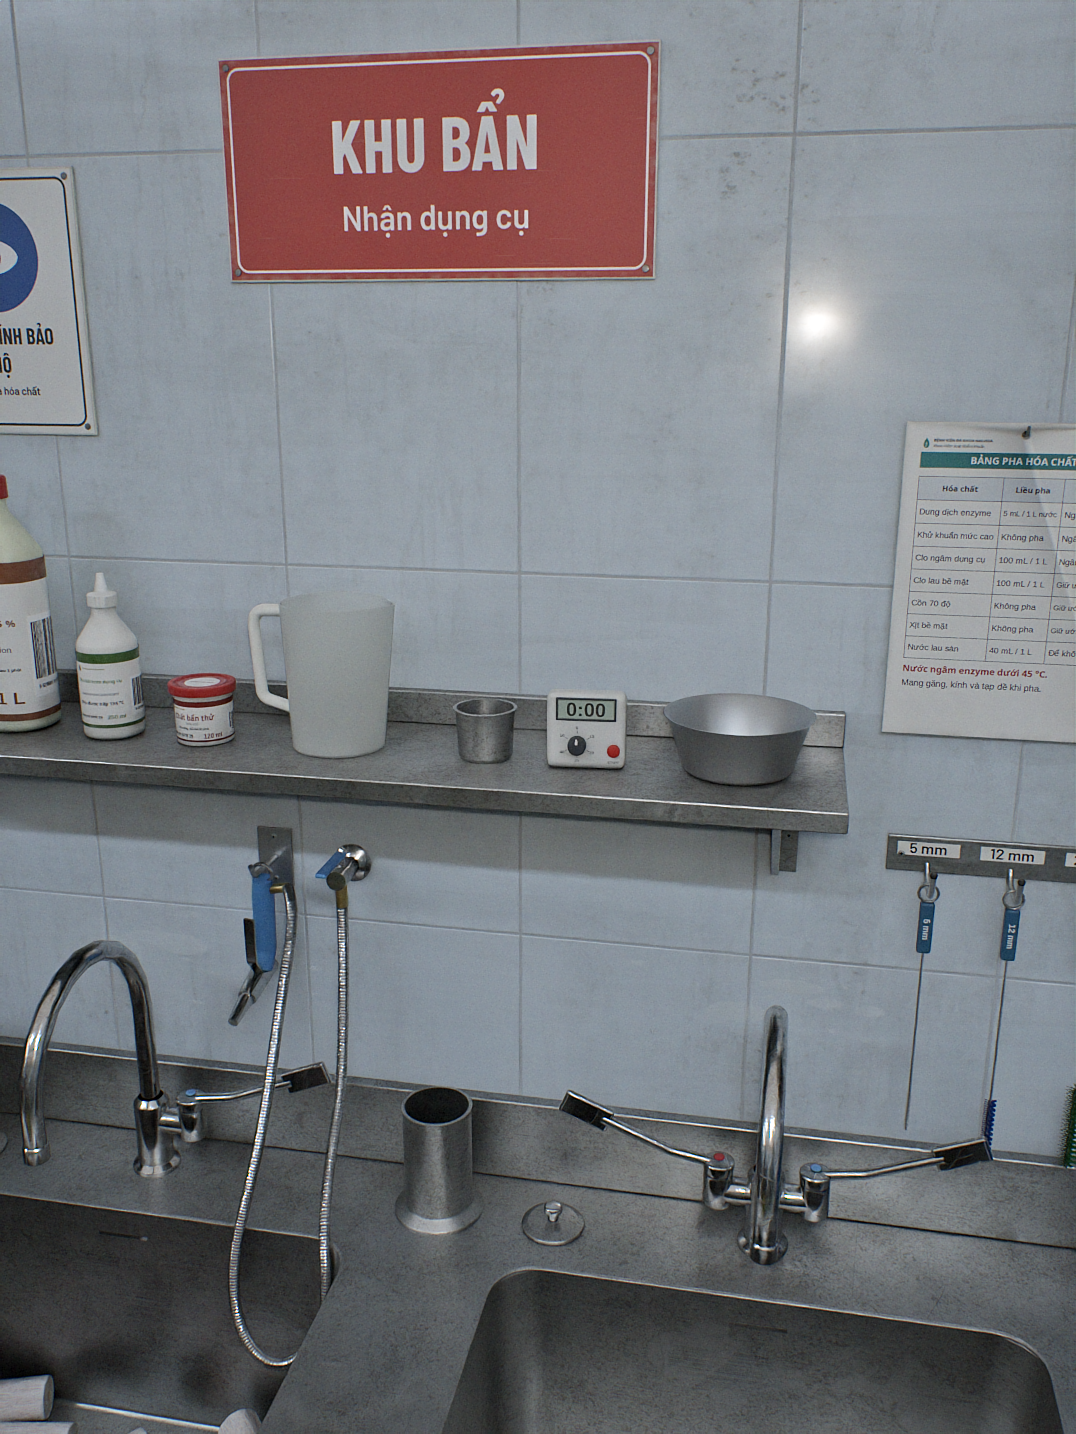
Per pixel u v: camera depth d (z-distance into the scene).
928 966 1.333
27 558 1.283
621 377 1.229
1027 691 1.227
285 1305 1.419
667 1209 1.434
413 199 1.216
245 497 1.338
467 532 1.301
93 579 1.399
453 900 1.422
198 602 1.382
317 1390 1.186
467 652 1.337
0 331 1.336
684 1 1.128
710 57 1.137
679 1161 1.437
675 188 1.172
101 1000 1.555
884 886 1.319
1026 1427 1.248
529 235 1.205
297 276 1.258
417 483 1.297
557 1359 1.365
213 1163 1.513
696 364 1.212
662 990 1.402
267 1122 1.387
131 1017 1.553
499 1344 1.342
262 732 1.323
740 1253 1.365
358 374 1.278
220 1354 1.454
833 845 1.317
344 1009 1.418
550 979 1.425
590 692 1.192
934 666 1.238
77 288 1.306
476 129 1.188
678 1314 1.323
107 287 1.304
